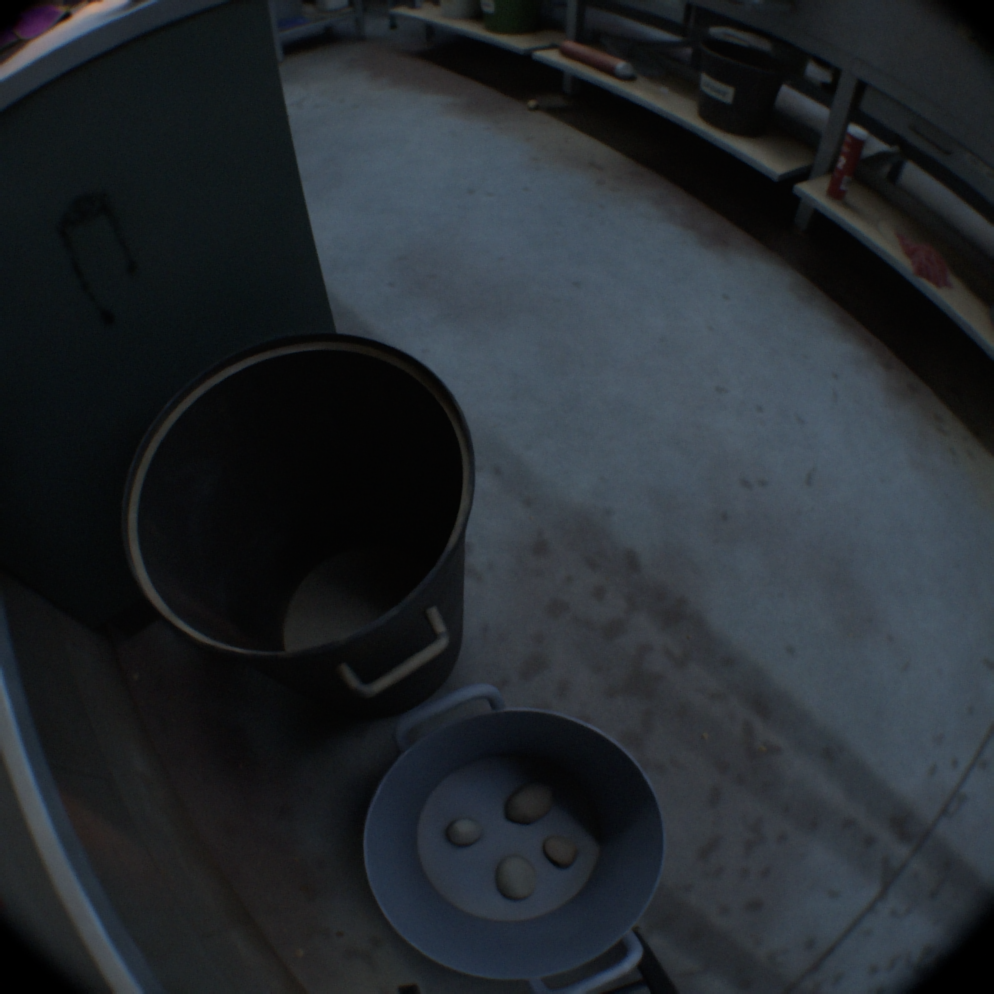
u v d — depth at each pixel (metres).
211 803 0.792
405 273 1.427
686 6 1.360
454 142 1.816
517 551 1.042
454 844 0.779
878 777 0.796
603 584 1.009
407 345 1.295
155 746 0.834
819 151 1.326
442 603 0.612
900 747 0.820
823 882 0.706
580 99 2.056
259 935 0.663
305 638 0.949
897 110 1.038
